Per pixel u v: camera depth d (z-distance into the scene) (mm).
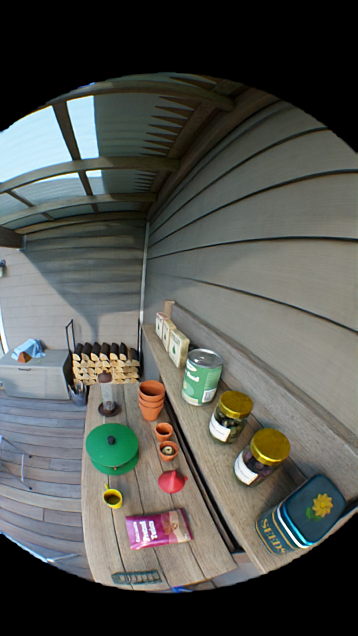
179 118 379
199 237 716
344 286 189
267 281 376
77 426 1682
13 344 2016
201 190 645
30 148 343
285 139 177
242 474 223
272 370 375
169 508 452
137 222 1977
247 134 284
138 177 1019
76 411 1907
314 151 131
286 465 247
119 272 2168
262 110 158
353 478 92
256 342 424
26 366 1706
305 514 88
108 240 1972
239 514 171
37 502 700
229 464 280
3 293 1733
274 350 363
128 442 659
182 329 875
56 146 423
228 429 306
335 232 178
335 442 160
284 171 235
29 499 687
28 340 1973
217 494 221
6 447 1064
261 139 244
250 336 448
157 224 1546
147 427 875
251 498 198
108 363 2156
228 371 501
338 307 204
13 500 582
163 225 1348
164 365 654
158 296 1517
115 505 398
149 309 1918
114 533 317
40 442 1320
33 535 357
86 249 1935
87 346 2242
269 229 339
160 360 687
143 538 296
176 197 1003
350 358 184
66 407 1921
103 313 2294
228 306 553
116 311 2338
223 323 576
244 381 428
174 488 528
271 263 359
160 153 701
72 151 506
